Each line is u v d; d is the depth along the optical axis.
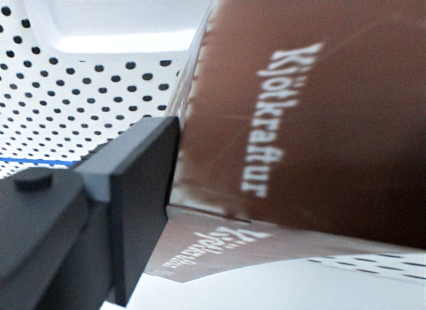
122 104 0.289
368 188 0.051
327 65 0.060
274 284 0.480
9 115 0.361
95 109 0.307
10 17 0.240
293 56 0.062
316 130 0.056
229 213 0.054
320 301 0.463
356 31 0.061
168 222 0.065
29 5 0.153
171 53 0.153
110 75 0.262
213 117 0.061
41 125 0.360
